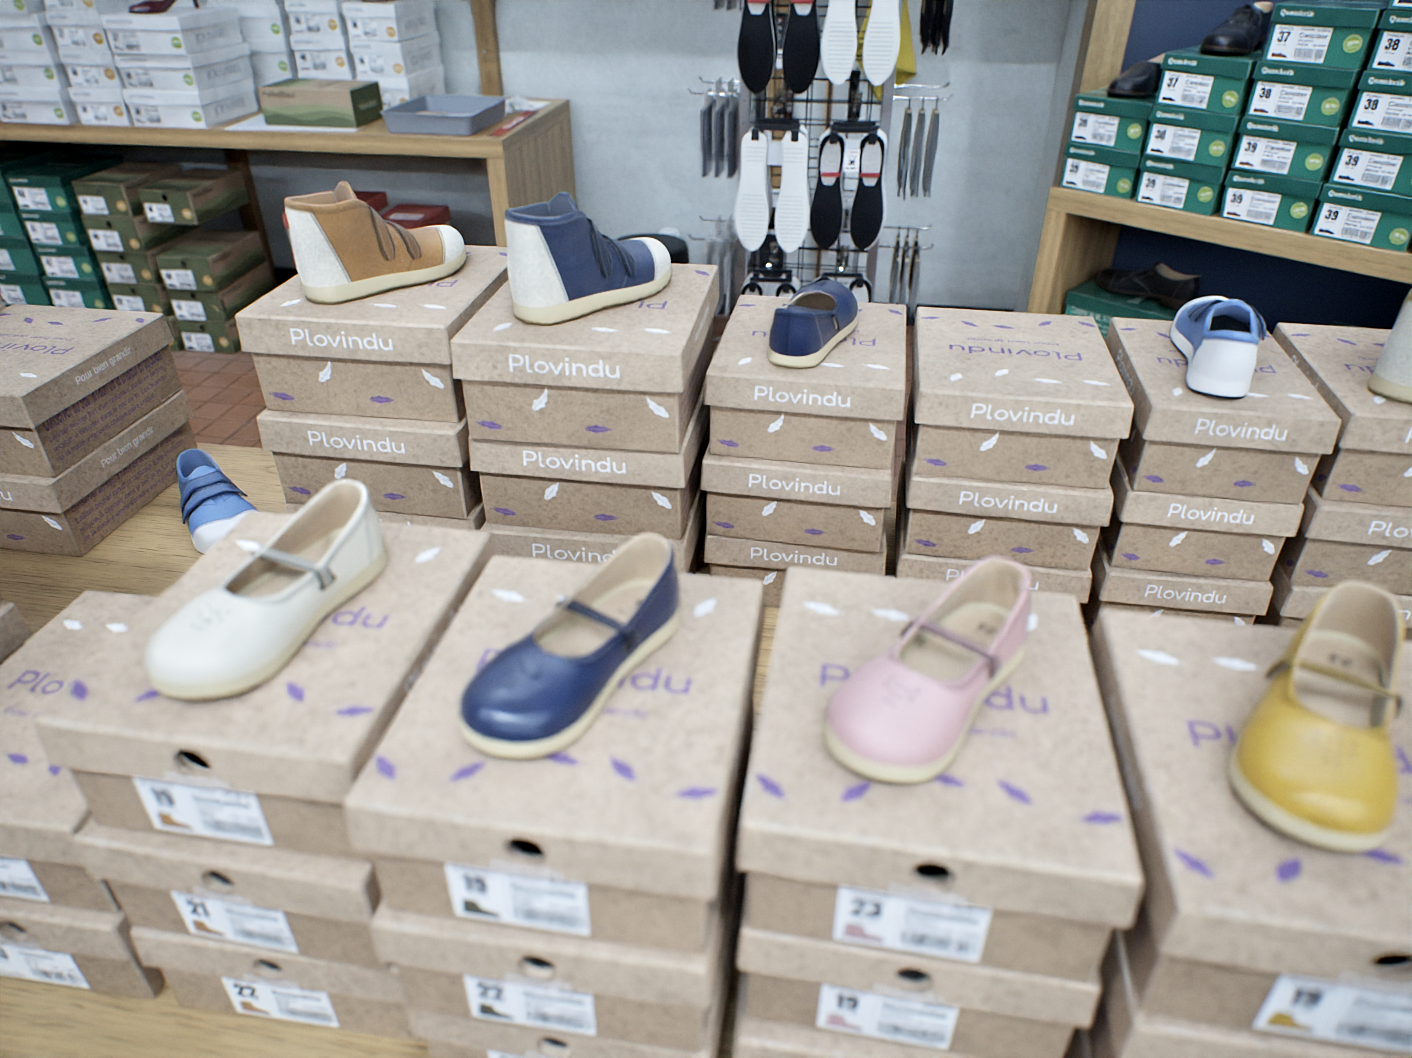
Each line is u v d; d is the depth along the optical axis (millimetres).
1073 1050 531
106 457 1061
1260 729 445
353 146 2945
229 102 3099
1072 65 2960
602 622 503
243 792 494
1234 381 784
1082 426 803
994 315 958
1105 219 2437
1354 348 889
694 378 893
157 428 1134
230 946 566
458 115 2864
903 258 2655
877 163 2218
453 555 608
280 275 4081
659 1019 497
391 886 477
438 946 484
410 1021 544
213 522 1036
